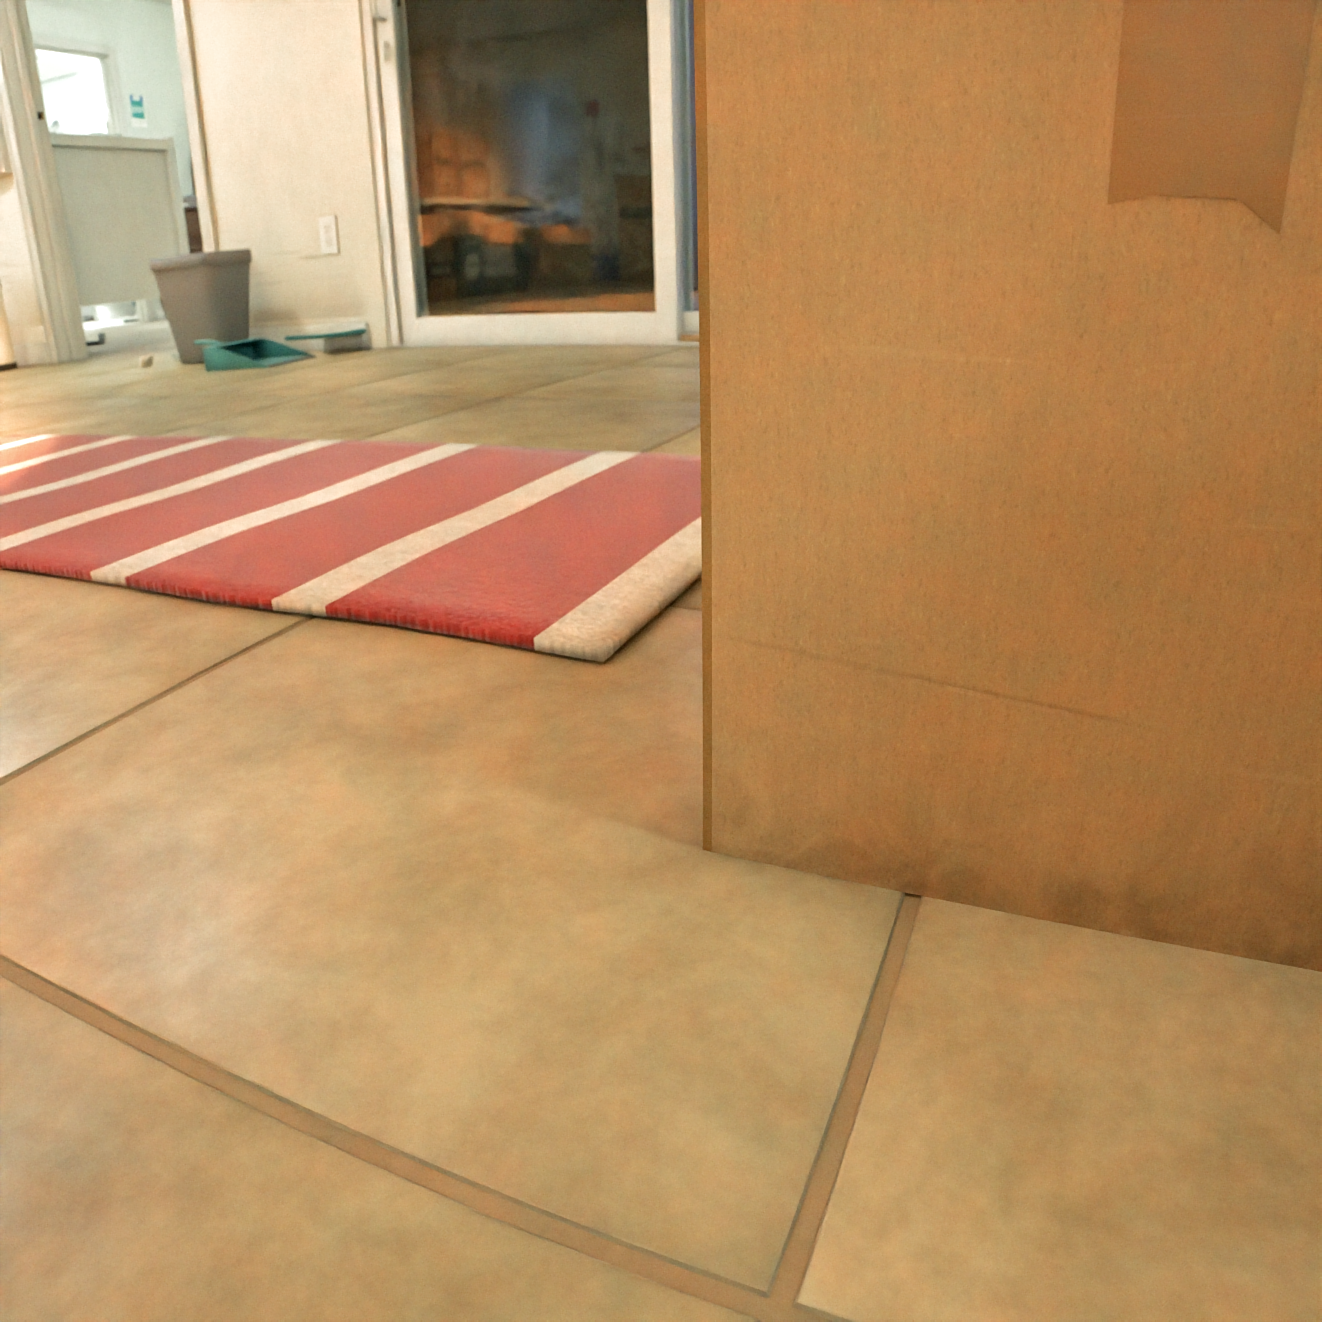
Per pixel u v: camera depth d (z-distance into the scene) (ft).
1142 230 0.830
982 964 1.078
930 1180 0.815
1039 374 0.920
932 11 0.830
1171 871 1.052
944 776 1.129
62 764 1.581
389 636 2.090
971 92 0.845
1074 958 1.075
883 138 0.894
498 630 2.010
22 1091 0.915
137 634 2.161
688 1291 0.735
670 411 4.809
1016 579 1.007
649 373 6.337
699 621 2.113
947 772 1.125
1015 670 1.045
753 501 1.099
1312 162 0.751
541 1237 0.781
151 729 1.701
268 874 1.283
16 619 2.298
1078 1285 0.708
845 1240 0.765
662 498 3.006
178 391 6.989
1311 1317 0.665
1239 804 0.990
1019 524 0.984
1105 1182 0.796
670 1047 0.985
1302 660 0.909
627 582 2.266
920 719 1.115
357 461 3.763
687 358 7.164
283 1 8.285
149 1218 0.785
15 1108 0.894
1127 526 0.938
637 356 7.408
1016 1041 0.964
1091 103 0.807
